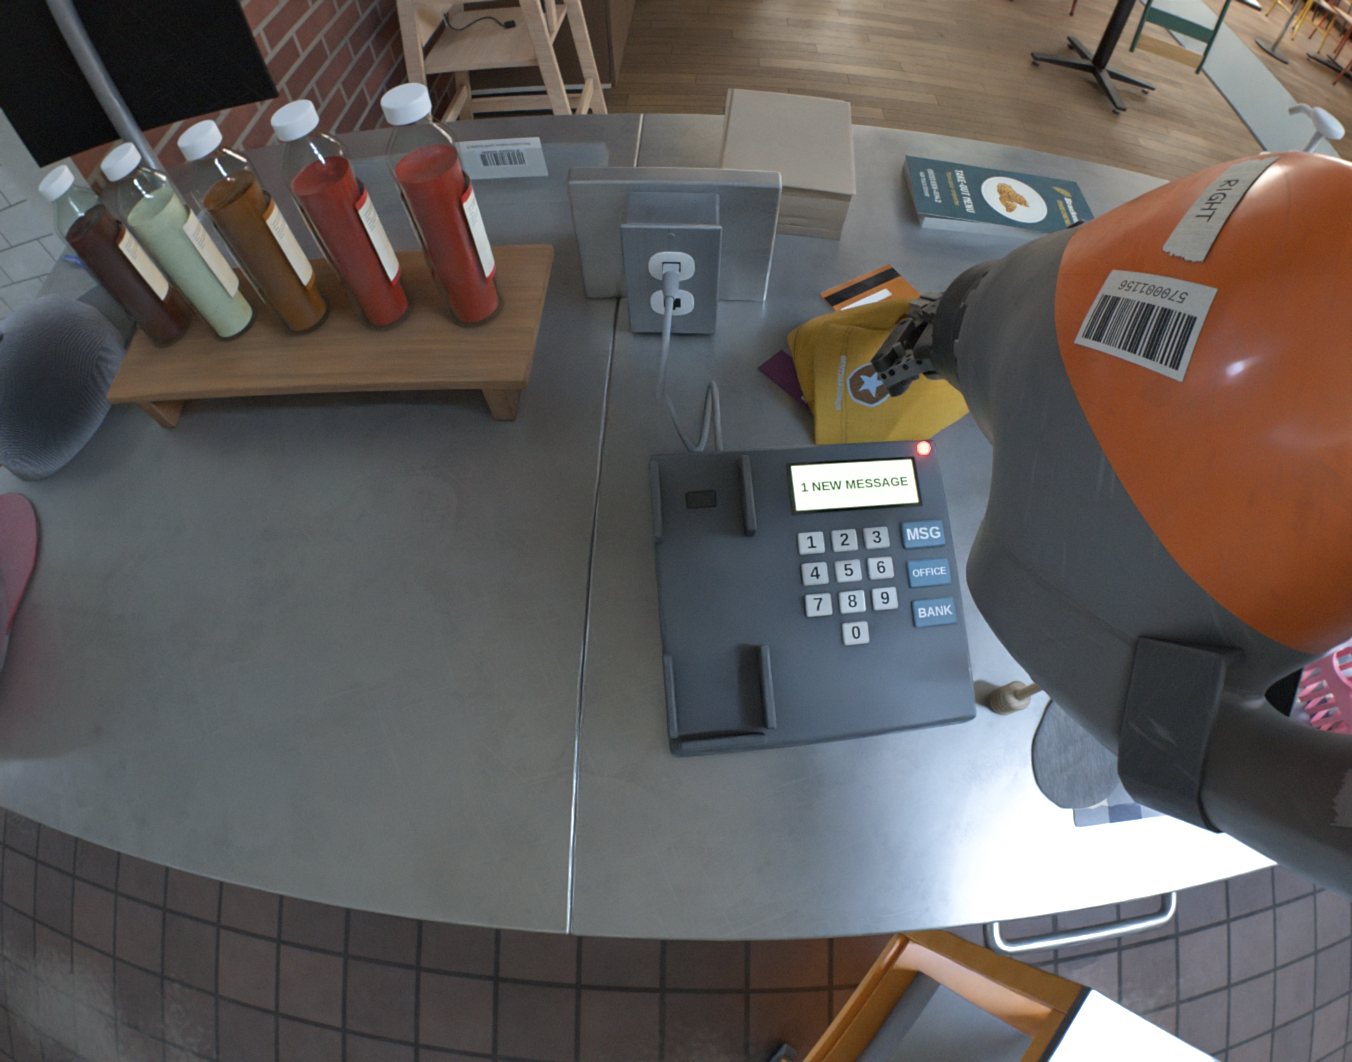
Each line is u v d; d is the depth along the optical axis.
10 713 0.385
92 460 0.486
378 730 0.411
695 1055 1.040
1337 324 0.086
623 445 0.505
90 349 0.480
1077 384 0.138
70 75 0.422
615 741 0.417
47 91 0.426
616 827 0.395
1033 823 0.400
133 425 0.502
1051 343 0.149
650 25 2.415
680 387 0.528
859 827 0.399
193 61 0.462
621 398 0.522
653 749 0.416
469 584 0.456
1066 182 0.656
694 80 2.220
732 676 0.403
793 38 2.402
